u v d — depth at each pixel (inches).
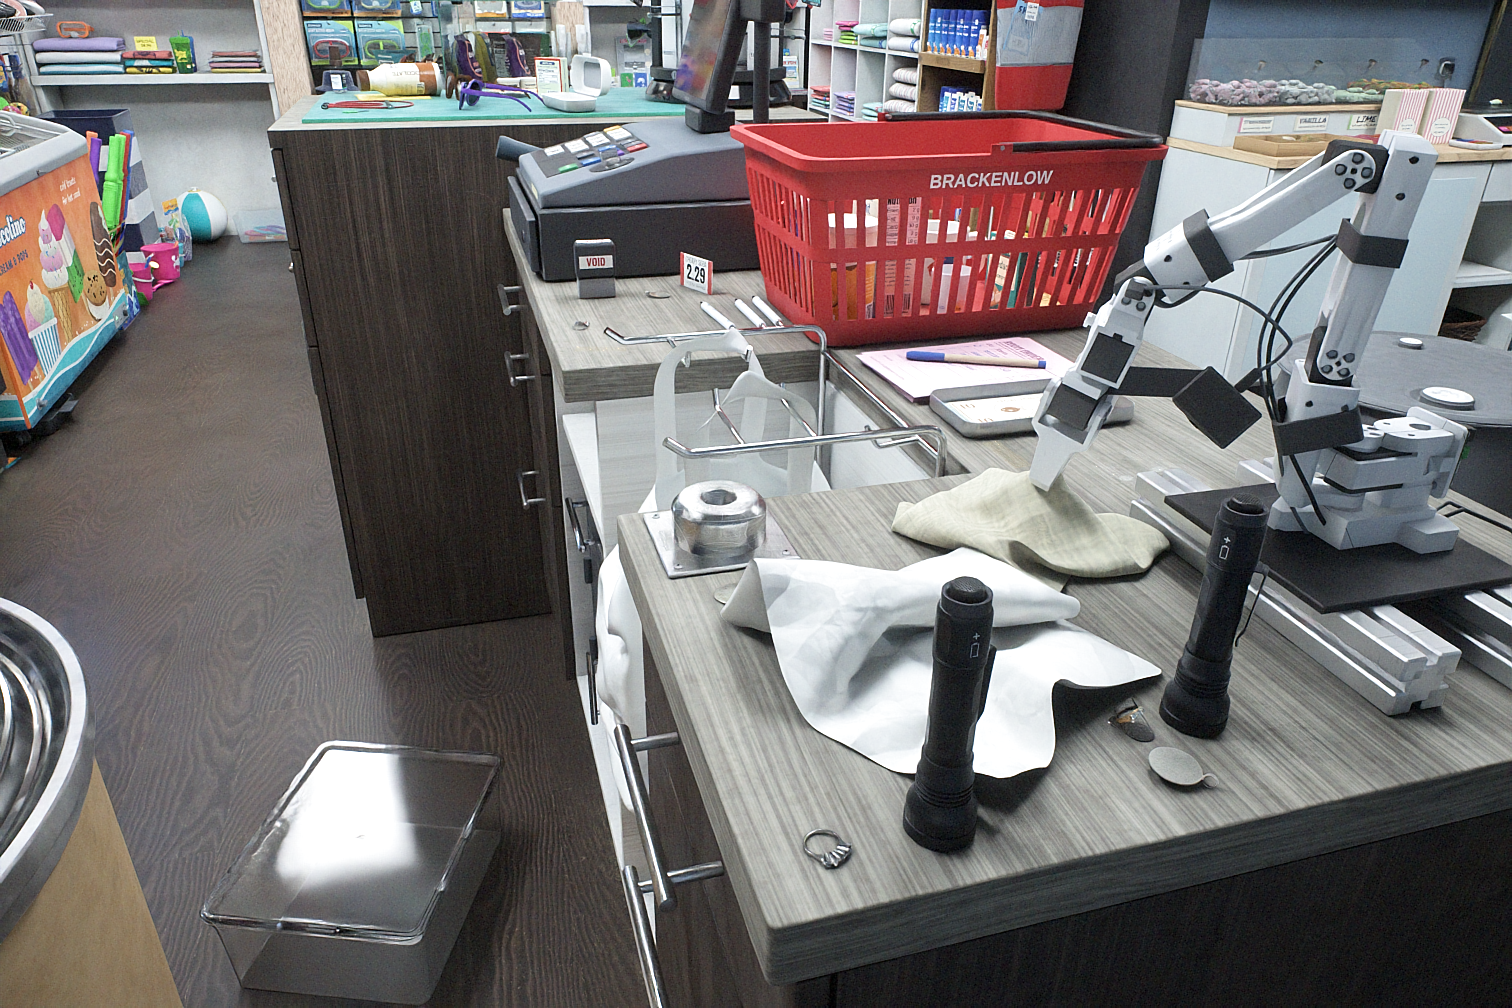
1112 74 149.38
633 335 49.25
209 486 116.84
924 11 169.97
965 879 19.25
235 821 70.11
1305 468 26.65
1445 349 72.78
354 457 82.44
